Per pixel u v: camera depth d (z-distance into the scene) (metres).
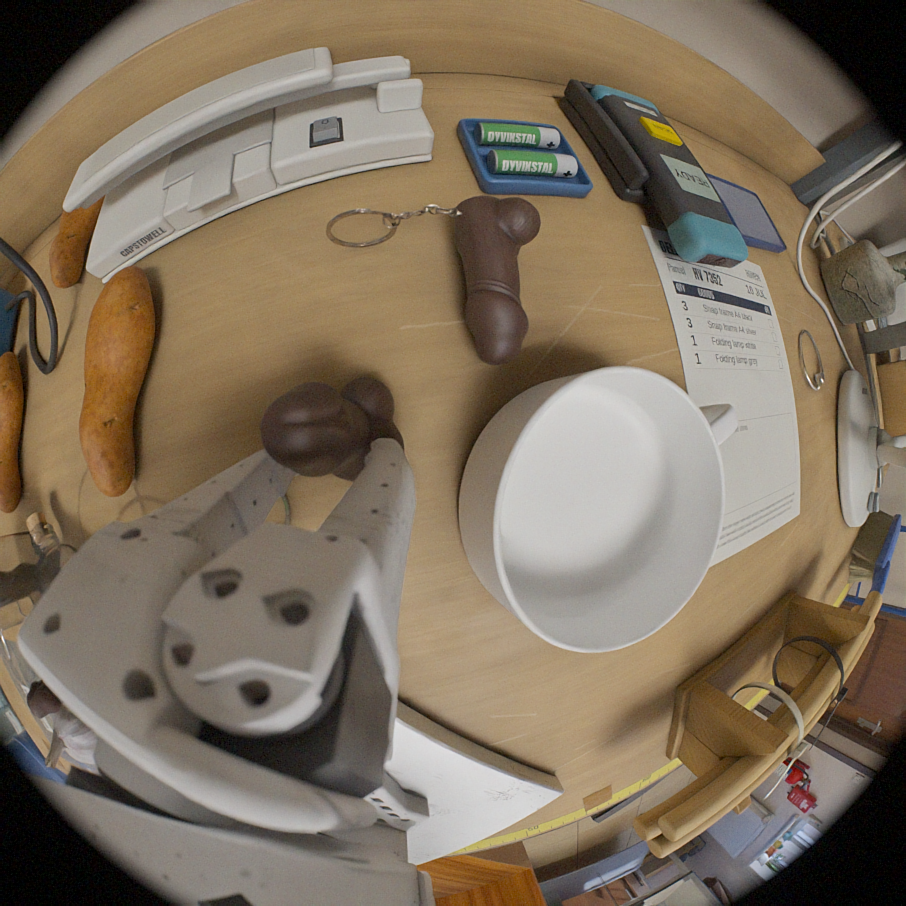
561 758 0.137
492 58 0.136
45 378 0.105
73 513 0.107
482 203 0.110
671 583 0.115
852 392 0.173
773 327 0.173
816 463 0.178
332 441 0.071
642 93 0.156
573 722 0.139
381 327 0.136
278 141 0.109
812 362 0.184
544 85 0.160
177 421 0.122
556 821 0.134
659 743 0.147
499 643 0.136
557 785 0.124
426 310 0.139
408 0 0.076
